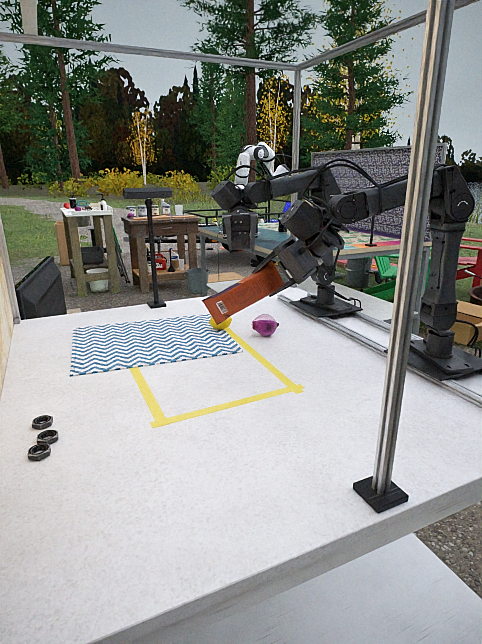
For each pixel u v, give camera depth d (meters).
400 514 0.617
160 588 0.502
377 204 0.878
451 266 0.960
